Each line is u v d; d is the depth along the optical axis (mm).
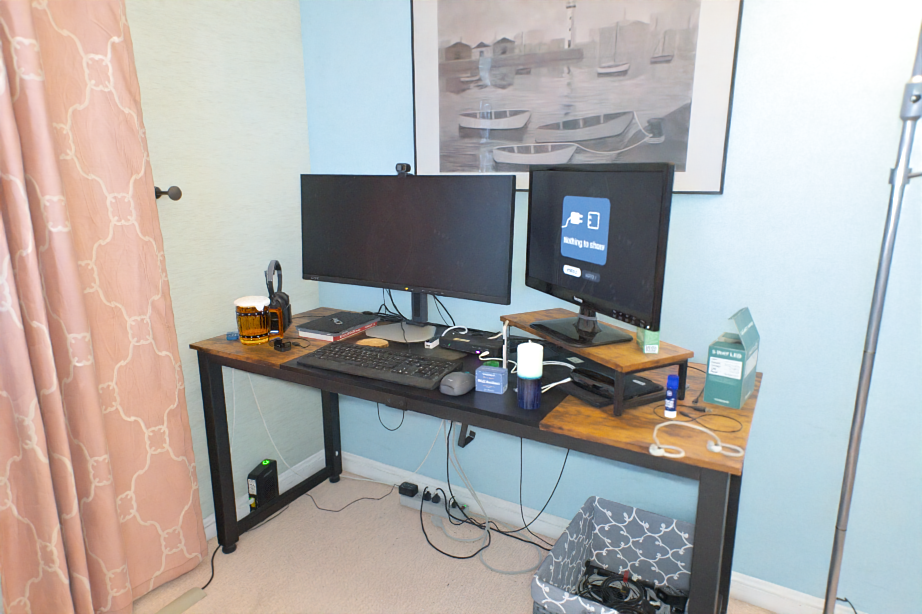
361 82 2124
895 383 1499
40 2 1409
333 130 2233
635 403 1321
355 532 2131
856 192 1458
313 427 2515
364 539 2091
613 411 1310
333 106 2210
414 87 1992
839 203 1479
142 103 1727
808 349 1579
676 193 1641
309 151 2314
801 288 1558
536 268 1680
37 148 1376
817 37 1435
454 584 1864
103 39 1500
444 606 1772
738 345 1358
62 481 1503
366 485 2446
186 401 1965
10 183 1338
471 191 1712
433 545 2046
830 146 1465
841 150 1456
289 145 2223
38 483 1456
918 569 1560
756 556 1762
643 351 1343
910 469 1522
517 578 1891
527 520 2136
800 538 1689
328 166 2281
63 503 1519
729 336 1431
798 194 1518
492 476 2190
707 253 1656
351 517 2222
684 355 1347
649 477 1879
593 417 1300
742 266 1618
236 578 1899
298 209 2298
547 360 1626
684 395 1395
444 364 1579
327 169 2287
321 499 2344
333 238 2013
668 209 1183
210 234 1970
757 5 1482
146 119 1742
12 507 1503
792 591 1726
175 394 1799
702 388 1472
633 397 1392
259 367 1730
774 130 1516
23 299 1410
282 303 1973
